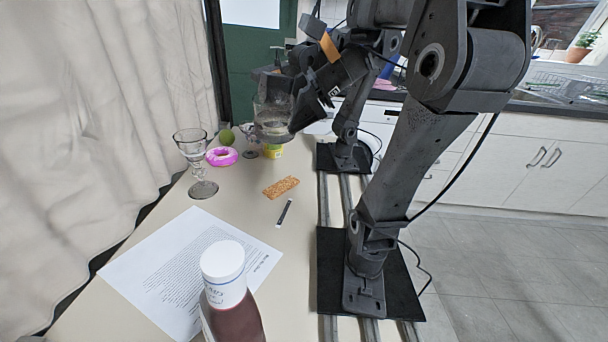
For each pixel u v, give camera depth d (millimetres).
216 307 219
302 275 446
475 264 1404
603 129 1283
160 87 551
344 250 473
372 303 379
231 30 1534
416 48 220
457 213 1788
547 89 1543
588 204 1615
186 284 411
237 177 688
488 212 1776
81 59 369
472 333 1078
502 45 185
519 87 1614
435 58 209
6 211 285
